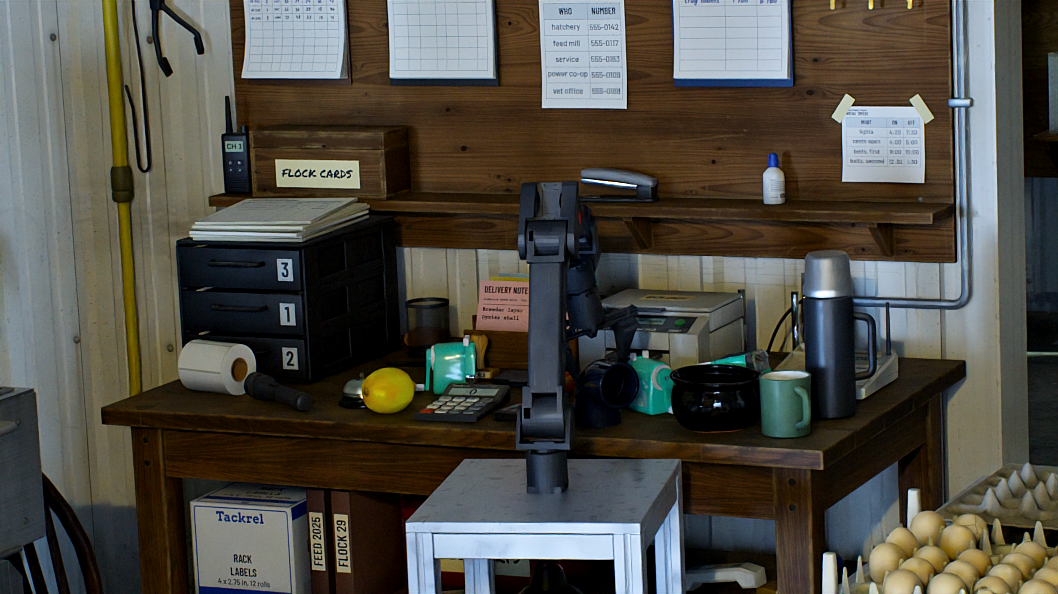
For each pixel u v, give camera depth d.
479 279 5.577
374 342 5.410
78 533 4.434
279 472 5.001
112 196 5.844
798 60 5.205
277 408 5.011
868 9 5.133
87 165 5.946
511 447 4.748
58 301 6.029
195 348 5.150
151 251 5.911
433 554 4.203
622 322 4.729
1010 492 3.661
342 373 5.285
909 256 5.174
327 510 5.056
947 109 5.100
